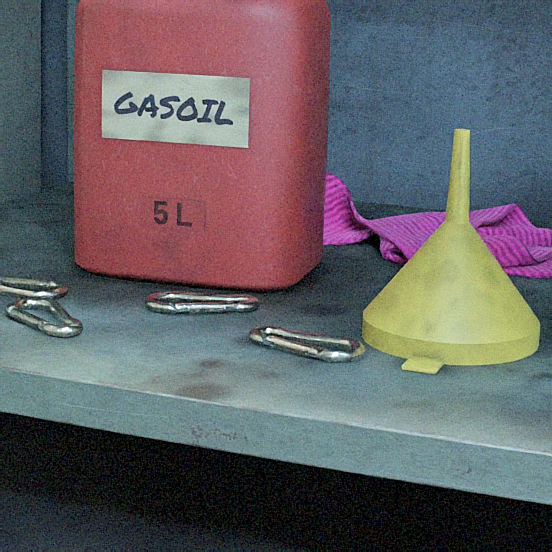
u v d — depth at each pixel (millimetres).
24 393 852
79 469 1227
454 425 777
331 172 1454
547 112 1360
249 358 887
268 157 1016
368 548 1087
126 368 859
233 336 934
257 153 1017
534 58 1354
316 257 1098
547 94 1356
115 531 1103
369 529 1122
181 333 937
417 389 837
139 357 882
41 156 1575
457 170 912
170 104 1023
